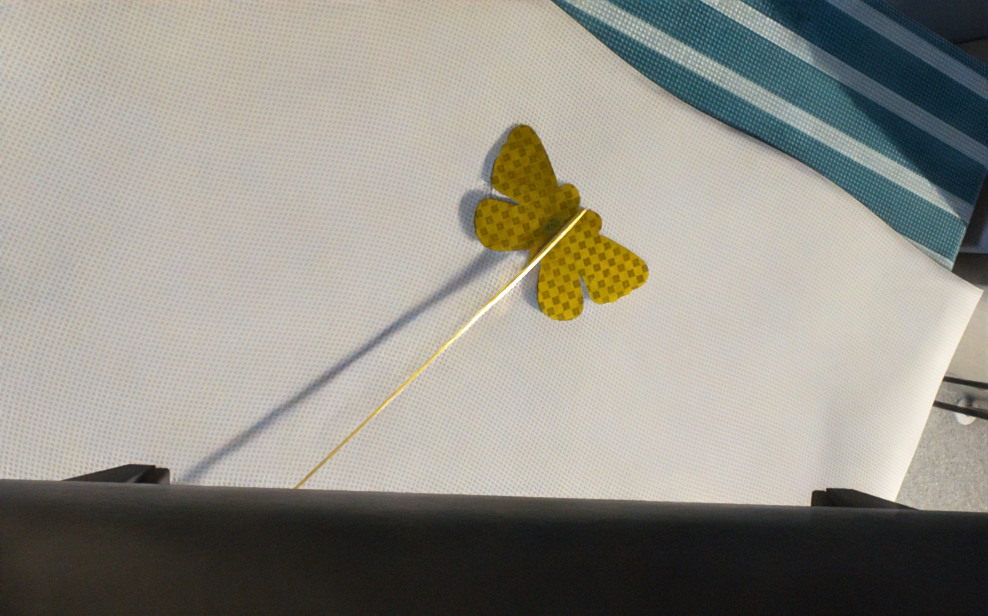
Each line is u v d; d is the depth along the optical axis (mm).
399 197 302
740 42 338
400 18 297
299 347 295
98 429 278
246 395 291
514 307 317
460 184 308
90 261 274
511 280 312
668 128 330
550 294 319
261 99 286
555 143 317
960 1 416
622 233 328
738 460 349
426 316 307
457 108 306
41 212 269
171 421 284
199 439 287
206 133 282
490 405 316
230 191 285
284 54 287
